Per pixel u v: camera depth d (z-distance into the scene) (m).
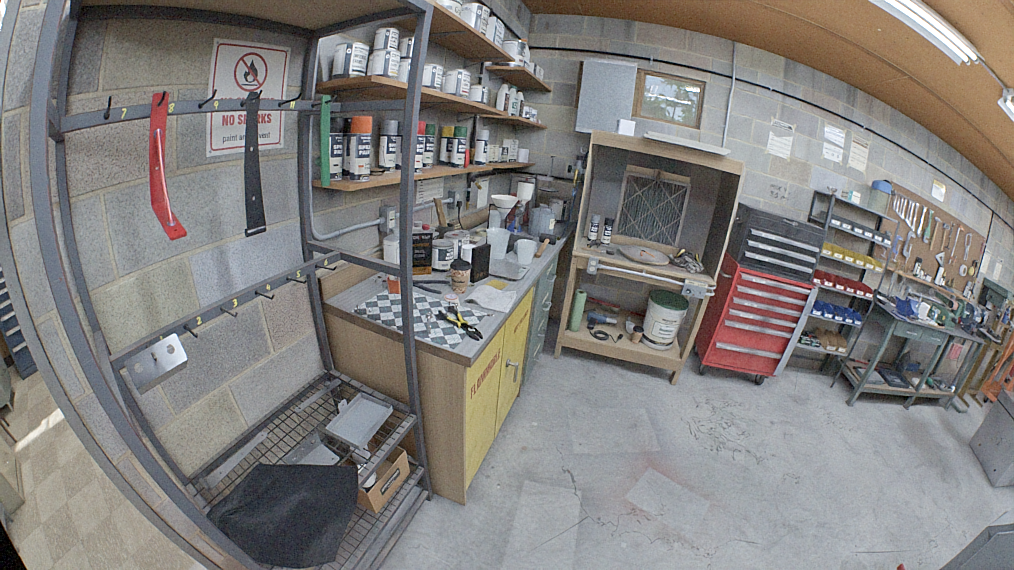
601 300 2.833
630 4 1.777
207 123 0.493
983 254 1.238
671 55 2.064
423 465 1.086
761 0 1.176
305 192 0.852
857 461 1.265
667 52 2.065
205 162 0.521
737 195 1.710
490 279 1.411
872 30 0.833
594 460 1.541
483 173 2.187
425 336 0.948
